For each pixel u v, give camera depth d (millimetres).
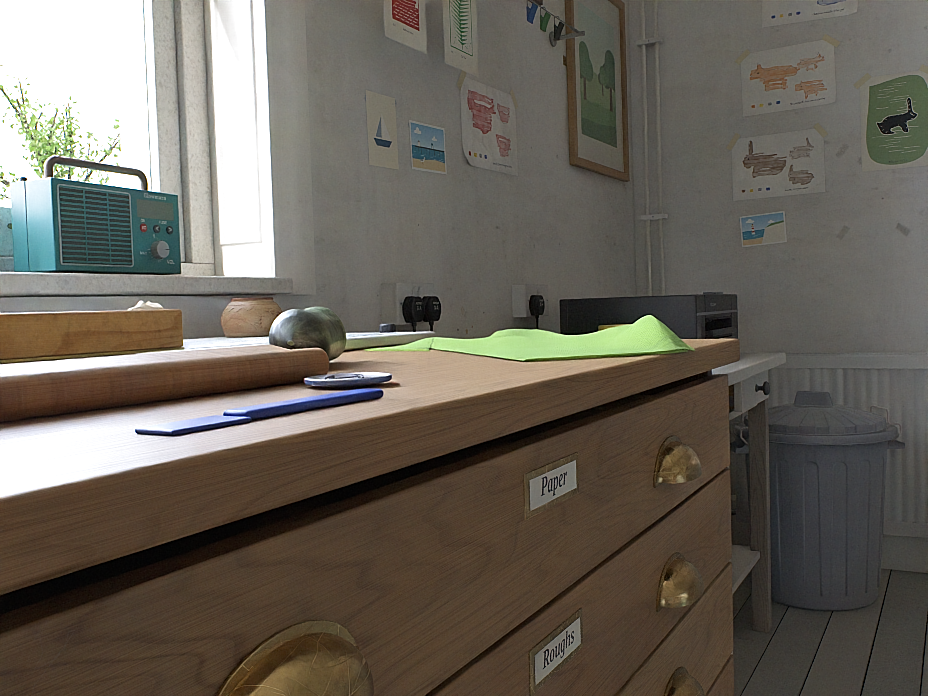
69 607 276
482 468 511
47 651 267
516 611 549
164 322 712
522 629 557
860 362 2746
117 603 289
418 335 1194
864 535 2434
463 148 2082
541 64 2484
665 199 3124
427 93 1948
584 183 2761
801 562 2452
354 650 378
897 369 2696
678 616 862
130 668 294
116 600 289
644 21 3104
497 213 2239
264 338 1134
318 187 1614
